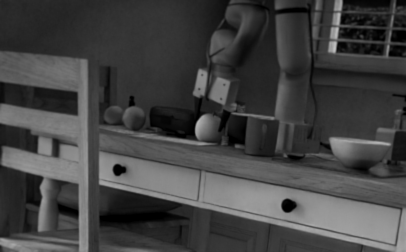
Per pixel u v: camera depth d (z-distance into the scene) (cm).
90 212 189.6
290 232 300.7
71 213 264.4
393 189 168.1
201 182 205.2
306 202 186.1
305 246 297.2
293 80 211.8
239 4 209.7
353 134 330.0
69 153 234.7
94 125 184.8
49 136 233.7
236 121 234.8
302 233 297.4
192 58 347.7
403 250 170.0
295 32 199.9
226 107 221.3
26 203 275.3
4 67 200.2
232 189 199.0
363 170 186.6
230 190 199.4
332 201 181.8
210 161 197.6
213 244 323.9
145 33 322.5
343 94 331.1
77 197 263.2
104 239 228.7
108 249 216.0
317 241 293.7
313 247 294.8
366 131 326.2
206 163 198.4
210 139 226.9
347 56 315.0
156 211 272.6
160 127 262.4
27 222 276.8
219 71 216.2
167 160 211.6
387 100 319.2
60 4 286.8
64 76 185.7
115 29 309.6
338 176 175.9
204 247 305.2
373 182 170.8
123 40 314.1
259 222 309.0
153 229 270.2
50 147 236.6
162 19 328.4
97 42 303.9
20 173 275.7
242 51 210.0
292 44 200.5
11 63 197.7
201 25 347.7
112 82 297.7
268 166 187.1
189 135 252.0
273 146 202.0
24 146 272.9
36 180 295.1
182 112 253.9
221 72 216.3
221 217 320.4
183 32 339.8
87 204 188.7
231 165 193.7
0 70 201.7
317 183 179.3
